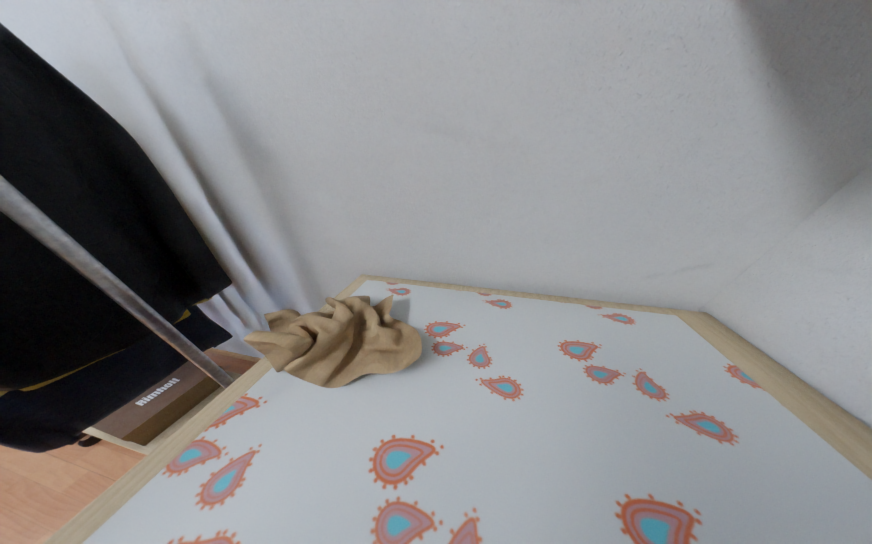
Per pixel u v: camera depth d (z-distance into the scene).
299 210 0.526
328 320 0.314
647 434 0.241
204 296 0.597
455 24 0.289
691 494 0.197
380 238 0.526
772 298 0.355
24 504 0.696
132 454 0.815
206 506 0.189
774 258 0.361
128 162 0.421
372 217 0.495
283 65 0.356
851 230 0.291
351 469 0.212
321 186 0.475
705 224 0.367
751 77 0.264
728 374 0.310
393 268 0.576
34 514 0.676
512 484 0.203
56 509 0.686
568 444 0.232
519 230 0.441
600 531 0.177
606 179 0.358
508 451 0.226
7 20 0.404
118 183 0.429
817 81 0.256
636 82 0.286
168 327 0.418
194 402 0.877
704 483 0.204
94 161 0.400
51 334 0.374
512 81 0.311
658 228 0.386
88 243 0.393
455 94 0.333
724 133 0.298
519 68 0.301
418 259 0.541
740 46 0.252
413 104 0.351
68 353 0.393
